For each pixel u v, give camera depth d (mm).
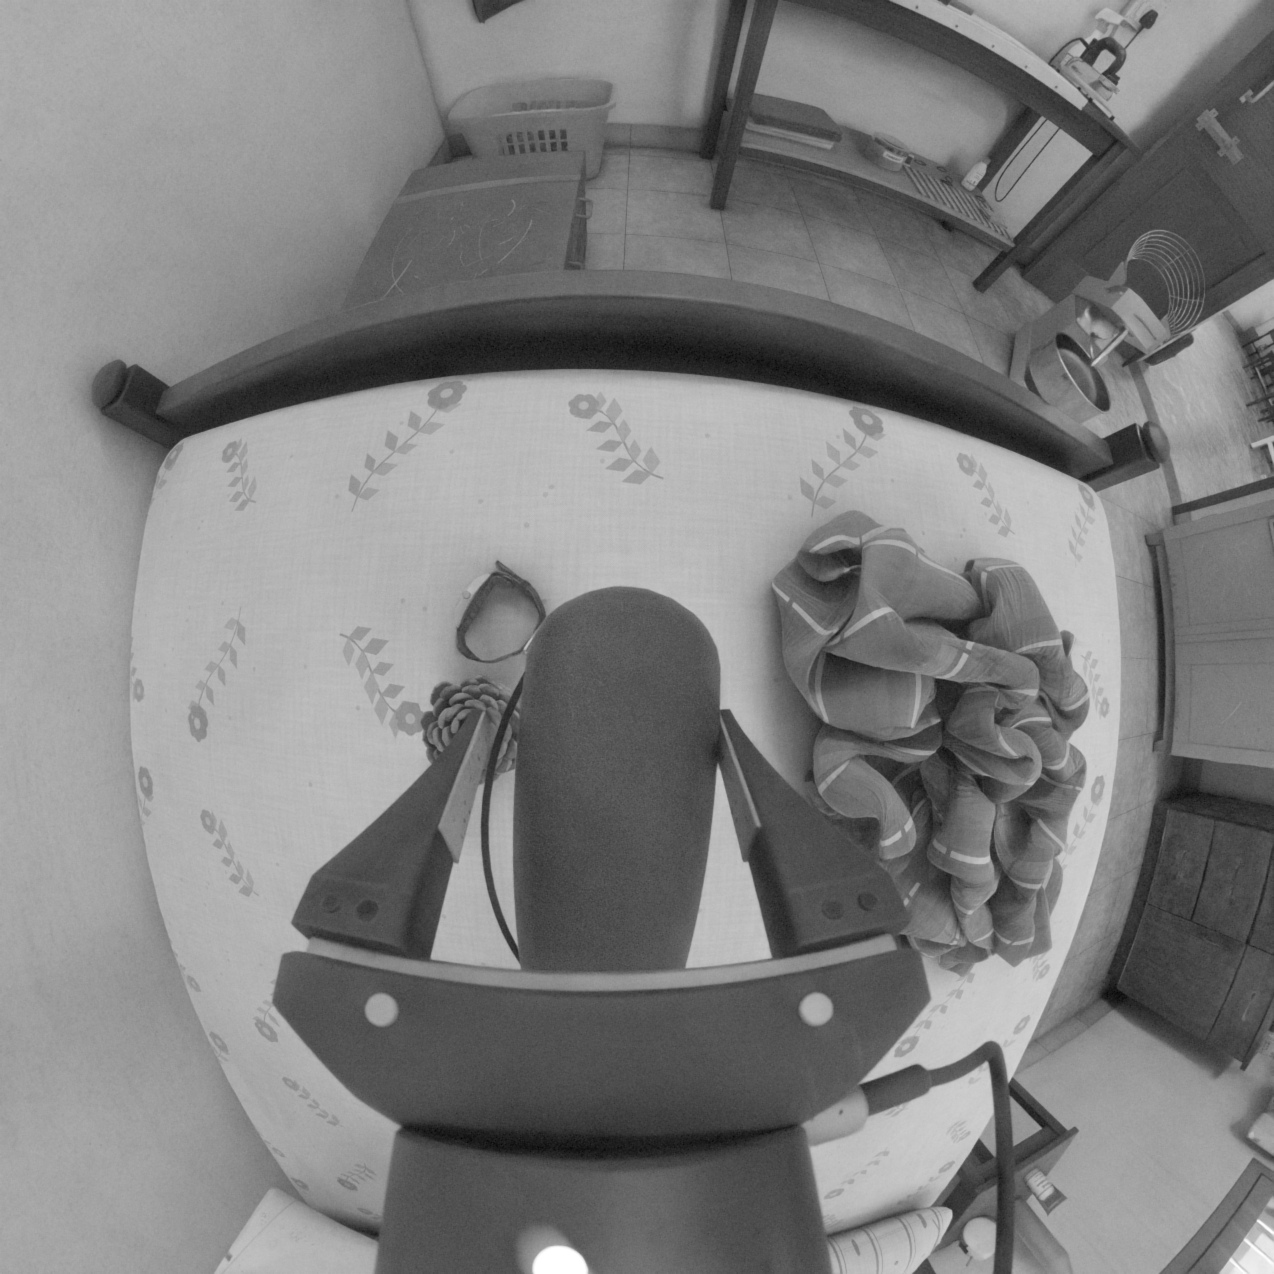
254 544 327
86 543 273
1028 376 849
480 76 583
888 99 550
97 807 283
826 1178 328
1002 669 230
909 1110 344
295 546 331
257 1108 288
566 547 342
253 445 331
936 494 359
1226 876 507
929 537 357
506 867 329
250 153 265
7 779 160
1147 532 970
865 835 304
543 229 564
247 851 314
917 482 359
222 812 316
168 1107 203
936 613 286
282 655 326
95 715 299
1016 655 233
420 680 333
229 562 326
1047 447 389
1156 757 934
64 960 168
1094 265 713
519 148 760
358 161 517
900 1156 333
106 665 321
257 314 474
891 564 286
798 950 66
